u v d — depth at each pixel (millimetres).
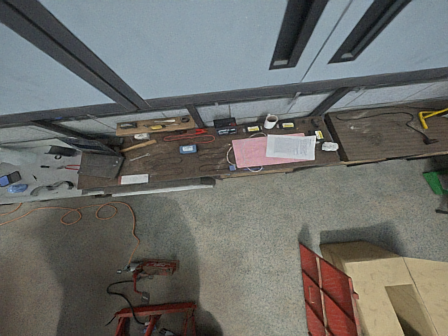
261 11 173
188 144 919
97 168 872
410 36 227
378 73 305
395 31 216
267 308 1377
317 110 914
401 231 1524
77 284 1491
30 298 1470
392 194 1634
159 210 1676
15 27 164
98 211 1697
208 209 1659
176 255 1535
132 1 153
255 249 1525
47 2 147
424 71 312
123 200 1724
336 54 245
